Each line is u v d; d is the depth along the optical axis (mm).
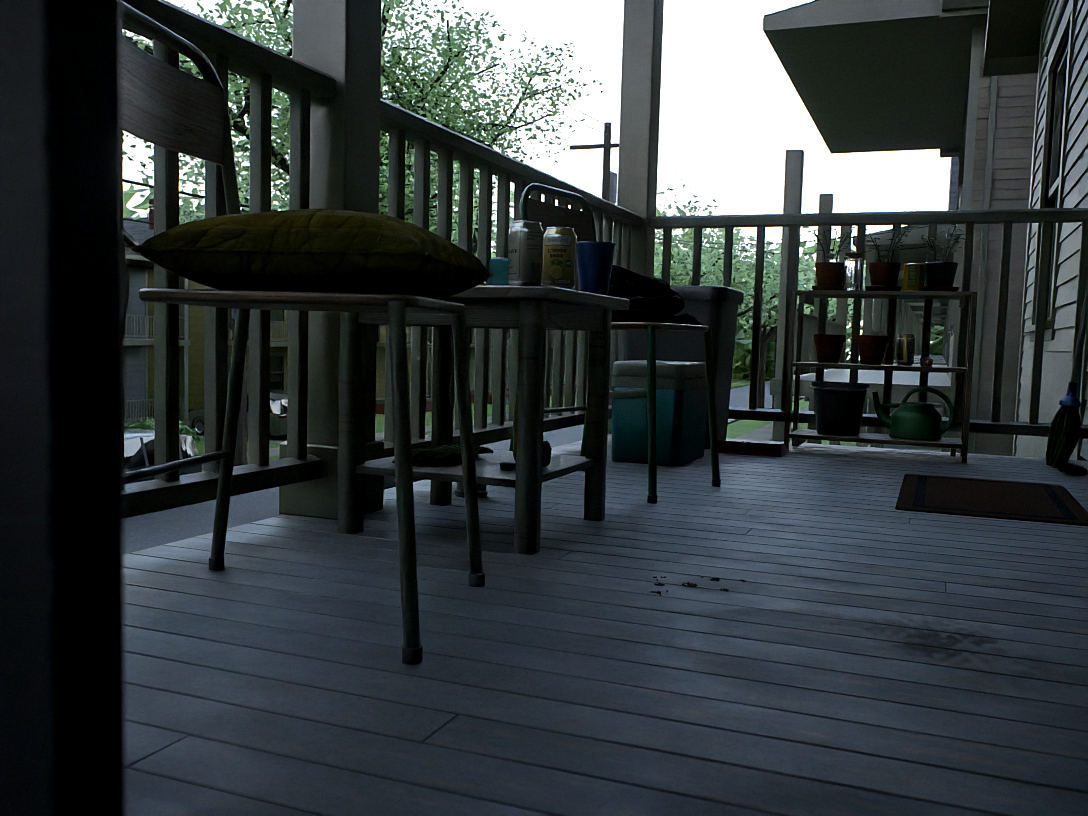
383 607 1459
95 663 317
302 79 1969
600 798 869
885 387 3953
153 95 1402
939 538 2120
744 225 4110
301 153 2029
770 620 1449
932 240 3723
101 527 317
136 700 1066
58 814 307
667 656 1268
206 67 1534
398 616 1414
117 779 329
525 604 1498
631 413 3277
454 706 1075
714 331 3717
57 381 298
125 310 1251
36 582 302
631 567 1764
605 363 2180
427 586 1588
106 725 323
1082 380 3964
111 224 313
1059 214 3659
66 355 300
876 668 1245
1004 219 3729
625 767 934
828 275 3777
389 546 1880
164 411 1716
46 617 301
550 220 2804
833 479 3023
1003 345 3784
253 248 1223
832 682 1188
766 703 1112
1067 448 3459
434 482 2353
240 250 1224
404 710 1060
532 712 1064
